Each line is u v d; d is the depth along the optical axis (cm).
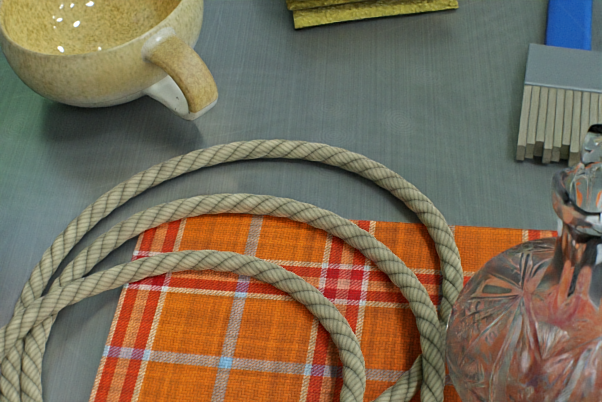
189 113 44.2
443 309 37.4
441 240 39.6
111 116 48.2
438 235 39.8
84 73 43.6
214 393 37.1
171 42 43.6
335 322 37.4
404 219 41.9
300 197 43.3
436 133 45.0
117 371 38.2
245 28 51.5
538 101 44.1
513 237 40.3
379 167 42.8
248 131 46.4
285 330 38.6
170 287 40.6
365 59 48.8
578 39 46.6
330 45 49.8
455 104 46.1
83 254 41.4
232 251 41.5
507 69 47.3
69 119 48.4
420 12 50.8
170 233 42.6
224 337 38.7
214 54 50.4
